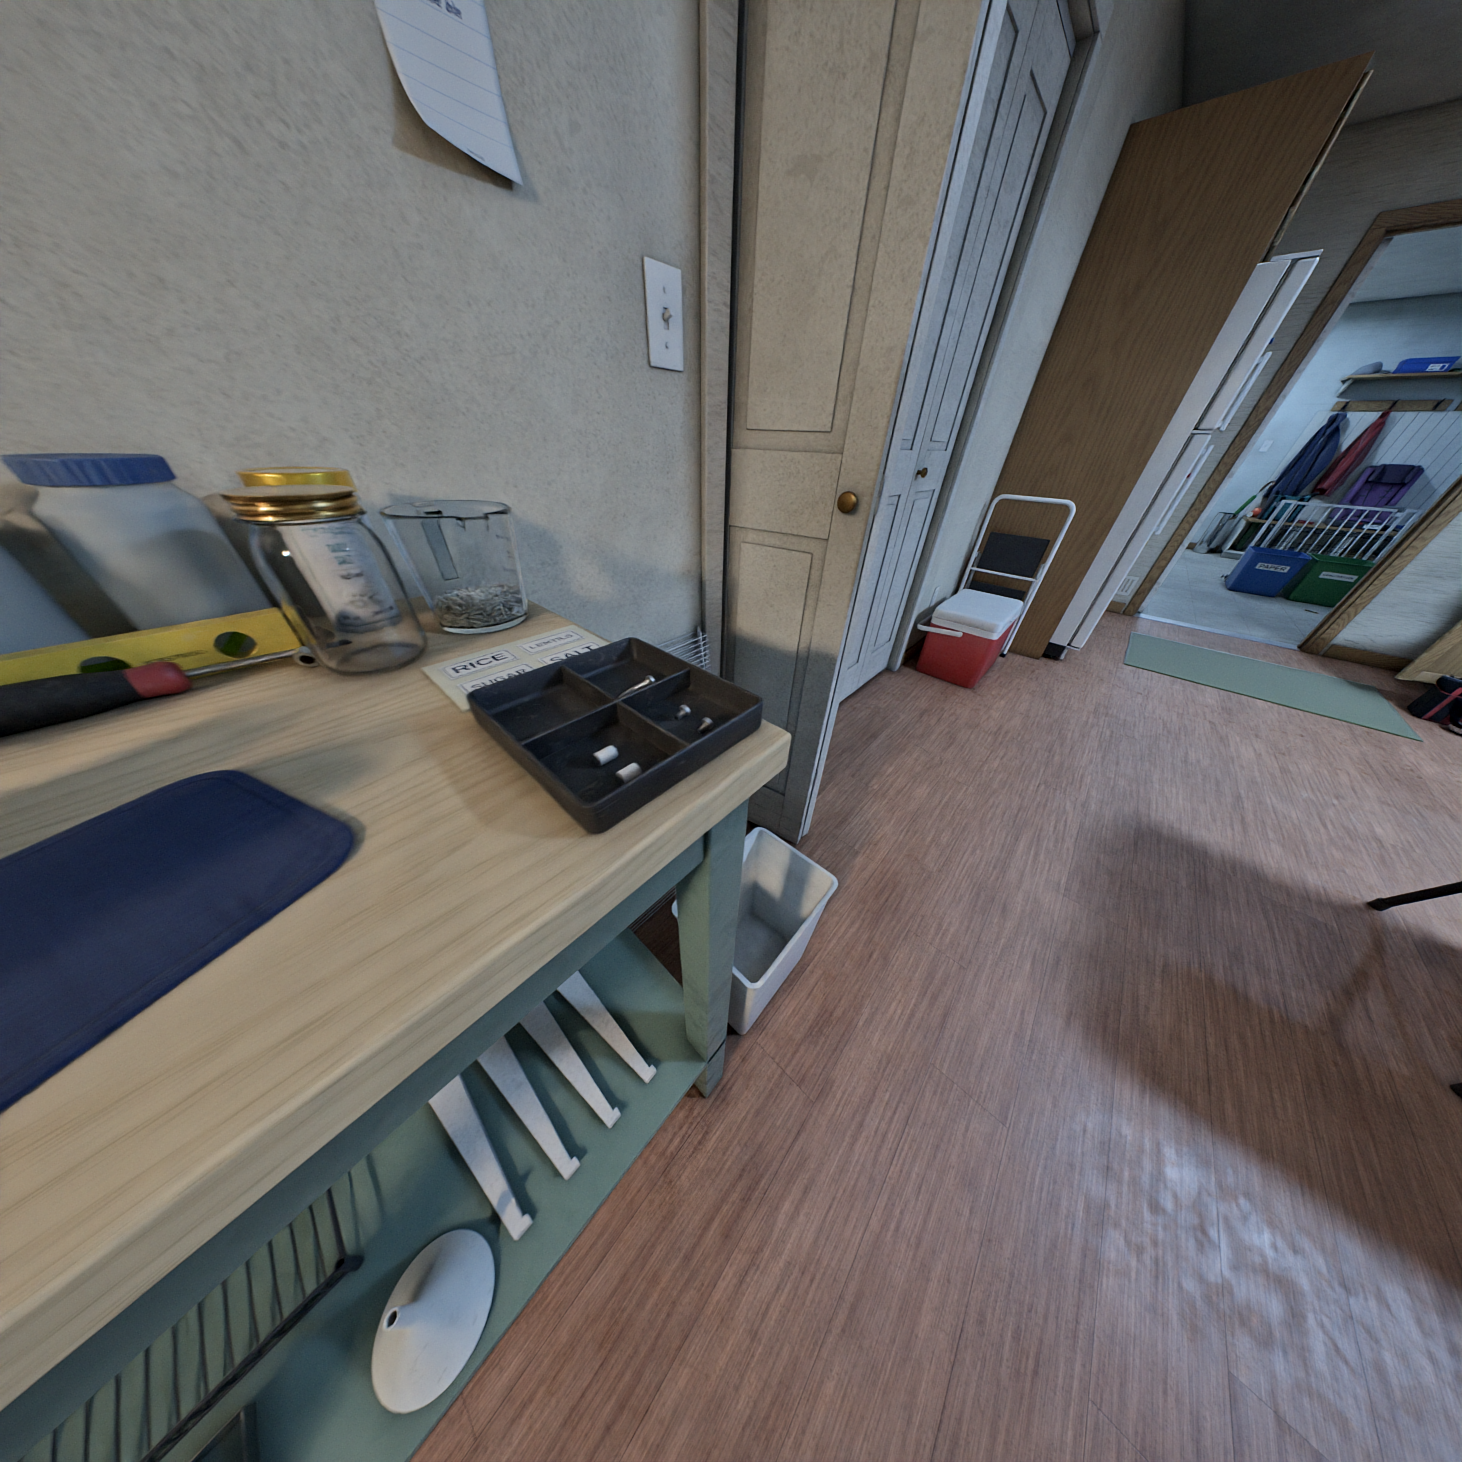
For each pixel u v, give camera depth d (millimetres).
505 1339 586
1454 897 1235
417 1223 519
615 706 288
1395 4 1470
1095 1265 655
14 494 314
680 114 522
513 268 467
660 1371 569
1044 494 2196
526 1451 522
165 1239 116
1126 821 1447
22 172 272
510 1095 612
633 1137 589
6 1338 98
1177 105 1889
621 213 520
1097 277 1786
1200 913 1165
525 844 211
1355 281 2215
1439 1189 736
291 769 251
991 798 1520
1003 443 2094
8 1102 126
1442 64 1684
